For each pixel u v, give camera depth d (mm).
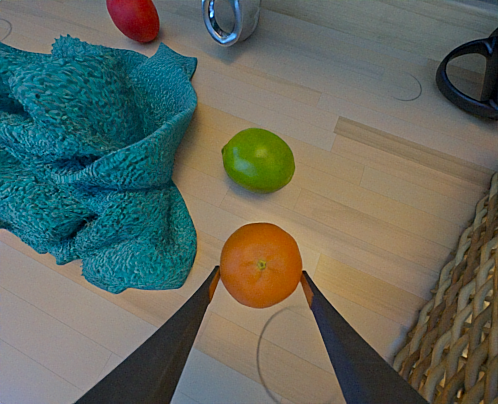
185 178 171
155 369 55
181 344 65
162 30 240
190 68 209
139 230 119
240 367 126
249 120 195
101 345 128
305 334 133
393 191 172
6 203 103
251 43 236
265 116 197
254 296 98
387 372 57
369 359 61
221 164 177
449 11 197
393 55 235
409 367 113
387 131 195
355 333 72
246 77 216
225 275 104
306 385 123
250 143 119
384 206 167
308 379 125
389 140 191
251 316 136
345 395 61
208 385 122
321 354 129
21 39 227
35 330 130
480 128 200
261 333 133
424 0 197
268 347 130
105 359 125
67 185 118
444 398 88
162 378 53
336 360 68
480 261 126
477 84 222
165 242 131
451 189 174
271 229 112
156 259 118
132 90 151
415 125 199
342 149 186
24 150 101
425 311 132
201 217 159
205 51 229
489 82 185
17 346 126
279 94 208
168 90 179
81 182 101
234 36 193
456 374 93
